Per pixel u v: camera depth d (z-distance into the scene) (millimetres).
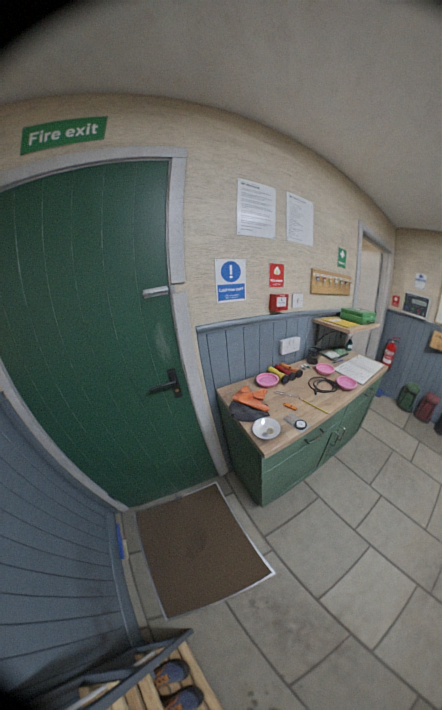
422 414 1602
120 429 650
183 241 511
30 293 210
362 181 693
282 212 654
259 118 267
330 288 1056
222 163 389
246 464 833
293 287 908
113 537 557
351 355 1278
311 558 670
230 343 833
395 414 1838
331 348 1327
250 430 643
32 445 310
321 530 847
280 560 678
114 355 535
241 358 909
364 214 952
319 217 772
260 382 925
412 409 1756
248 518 958
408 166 346
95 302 412
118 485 728
